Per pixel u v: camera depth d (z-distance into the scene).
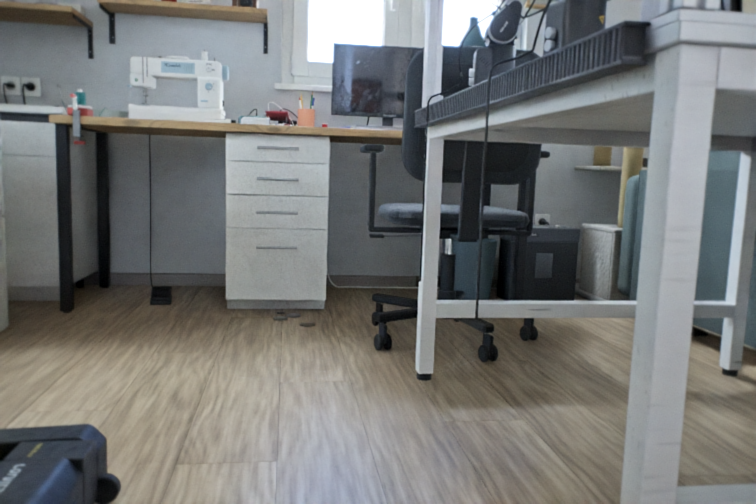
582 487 1.234
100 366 1.868
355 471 1.266
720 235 2.224
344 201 3.243
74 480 0.978
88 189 2.940
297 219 2.606
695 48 0.660
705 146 0.675
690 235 0.685
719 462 1.370
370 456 1.334
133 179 3.092
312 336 2.283
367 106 3.018
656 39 0.683
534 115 1.029
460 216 2.004
